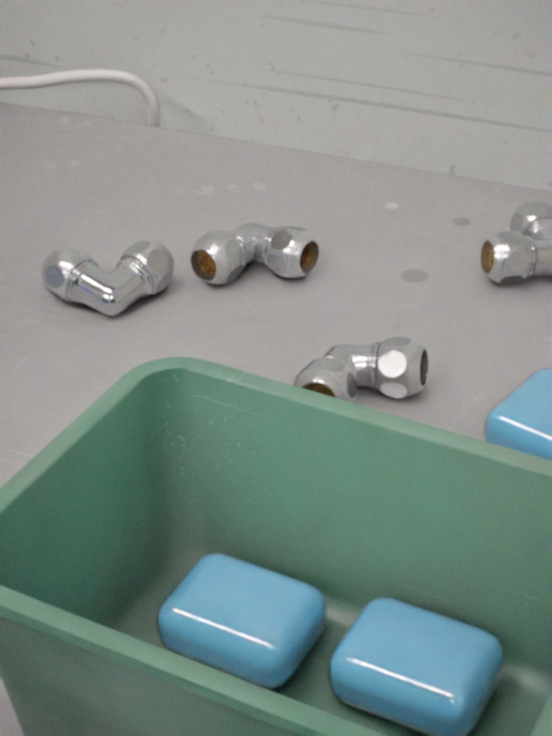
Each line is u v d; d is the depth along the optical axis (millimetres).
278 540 475
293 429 452
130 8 871
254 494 471
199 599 447
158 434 470
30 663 387
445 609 453
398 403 583
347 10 817
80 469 433
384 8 807
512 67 797
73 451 428
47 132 815
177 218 723
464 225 715
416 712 418
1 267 681
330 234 707
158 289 650
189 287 664
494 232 709
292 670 438
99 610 457
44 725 406
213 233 660
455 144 837
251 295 657
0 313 645
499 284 665
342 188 751
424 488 437
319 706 439
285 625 438
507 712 436
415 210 729
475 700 416
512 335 627
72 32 896
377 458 441
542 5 771
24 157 786
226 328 633
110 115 919
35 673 389
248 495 473
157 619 450
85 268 638
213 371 460
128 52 888
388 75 829
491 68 802
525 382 558
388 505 446
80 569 443
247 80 867
